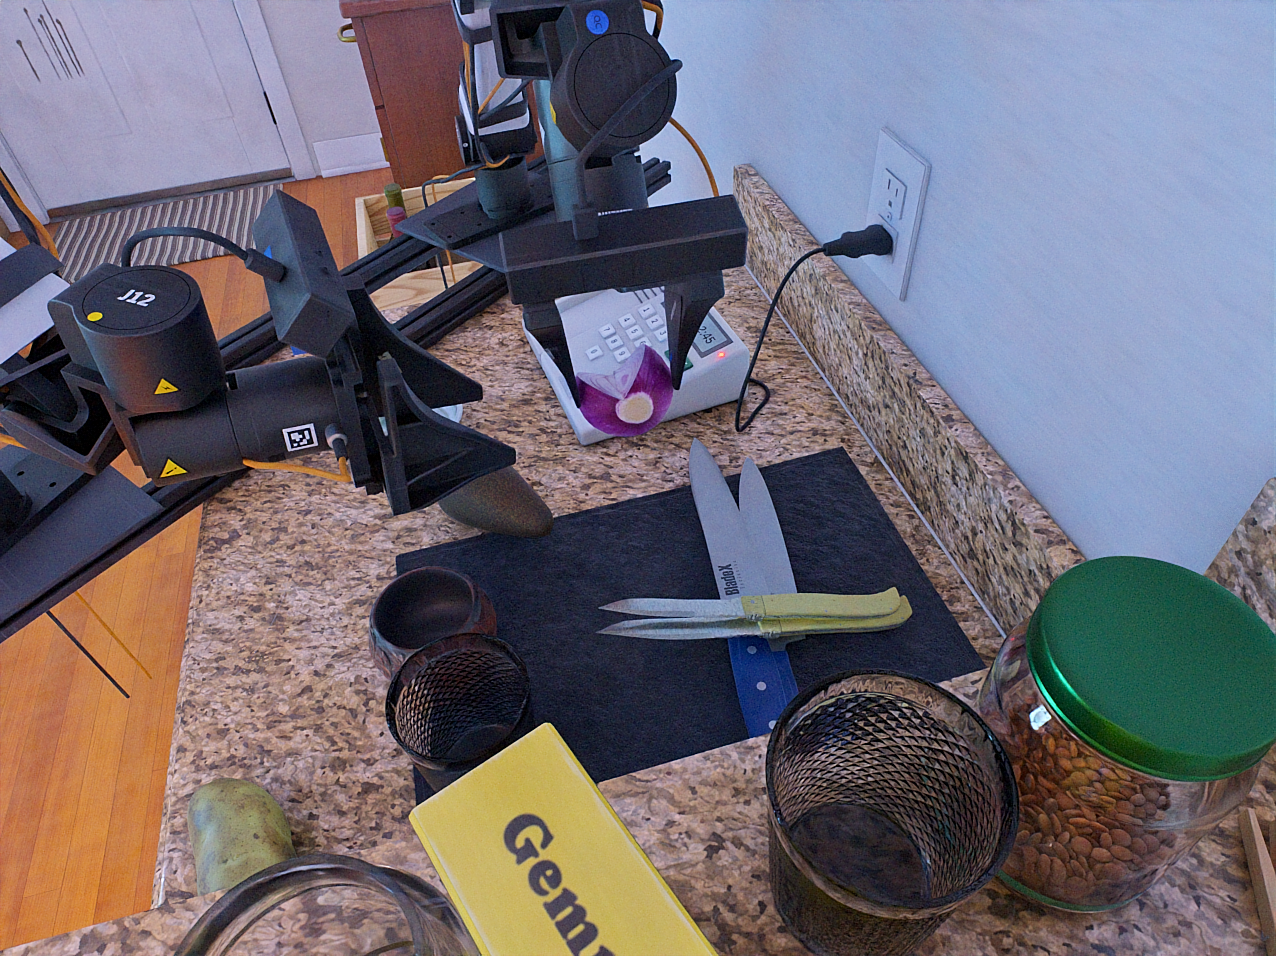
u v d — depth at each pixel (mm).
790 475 723
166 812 541
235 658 620
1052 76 463
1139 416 458
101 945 340
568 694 582
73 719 1440
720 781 380
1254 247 367
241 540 703
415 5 1499
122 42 2502
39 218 2755
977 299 582
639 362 581
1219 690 258
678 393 760
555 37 434
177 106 2662
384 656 550
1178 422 433
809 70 751
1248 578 384
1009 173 518
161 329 392
